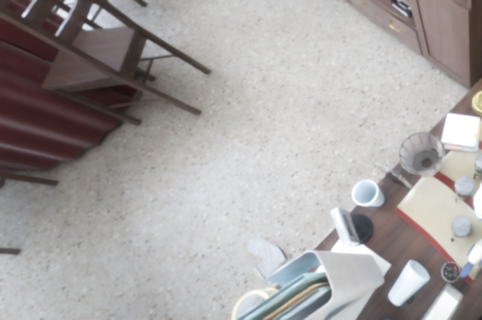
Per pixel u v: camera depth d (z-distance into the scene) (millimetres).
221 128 1896
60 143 1747
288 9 2286
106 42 1613
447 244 737
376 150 1788
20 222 1710
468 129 823
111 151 1866
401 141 1804
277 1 2325
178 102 1812
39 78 1572
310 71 2043
